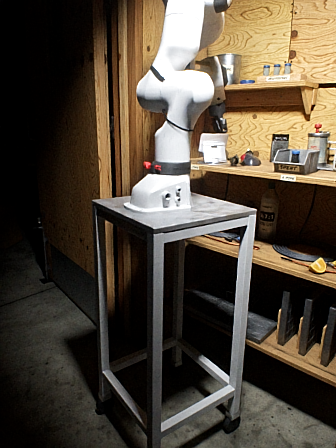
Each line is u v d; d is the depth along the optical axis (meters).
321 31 1.364
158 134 1.014
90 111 1.589
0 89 5.686
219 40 1.675
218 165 1.385
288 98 1.470
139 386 1.524
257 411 1.403
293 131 1.522
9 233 3.115
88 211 1.791
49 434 1.273
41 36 1.921
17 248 3.112
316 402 1.450
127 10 1.393
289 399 1.466
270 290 1.757
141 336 1.805
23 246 3.163
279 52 1.495
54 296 2.280
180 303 1.470
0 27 9.571
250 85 1.465
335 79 1.368
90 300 1.958
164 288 1.698
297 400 1.461
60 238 2.200
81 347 1.776
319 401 1.455
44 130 2.111
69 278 2.180
